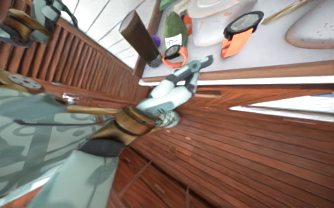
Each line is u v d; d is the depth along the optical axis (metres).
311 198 0.484
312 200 0.482
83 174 0.051
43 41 0.177
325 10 0.086
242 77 0.135
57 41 0.418
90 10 0.356
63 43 0.430
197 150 0.850
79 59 0.506
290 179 0.532
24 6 0.322
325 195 0.464
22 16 0.168
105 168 0.061
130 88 0.928
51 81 0.430
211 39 0.169
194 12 0.138
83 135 0.161
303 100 0.273
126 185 0.726
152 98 0.085
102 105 0.818
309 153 0.513
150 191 0.700
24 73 0.361
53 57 0.420
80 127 0.160
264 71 0.112
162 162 1.038
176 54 0.163
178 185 0.851
